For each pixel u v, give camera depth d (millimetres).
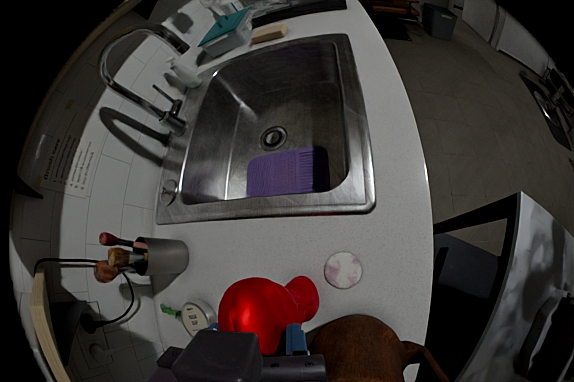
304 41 354
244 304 139
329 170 491
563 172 656
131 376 252
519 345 203
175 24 246
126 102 252
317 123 508
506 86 856
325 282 305
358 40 322
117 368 222
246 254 339
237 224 347
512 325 219
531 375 130
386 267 286
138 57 209
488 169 975
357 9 332
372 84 308
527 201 227
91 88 125
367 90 309
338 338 194
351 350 165
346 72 319
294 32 370
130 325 307
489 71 907
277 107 543
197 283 363
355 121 309
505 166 929
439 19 744
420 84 1118
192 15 280
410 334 267
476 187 1002
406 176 286
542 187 797
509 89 847
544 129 723
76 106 107
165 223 395
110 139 245
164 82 346
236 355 66
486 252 796
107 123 220
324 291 304
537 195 822
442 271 762
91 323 182
